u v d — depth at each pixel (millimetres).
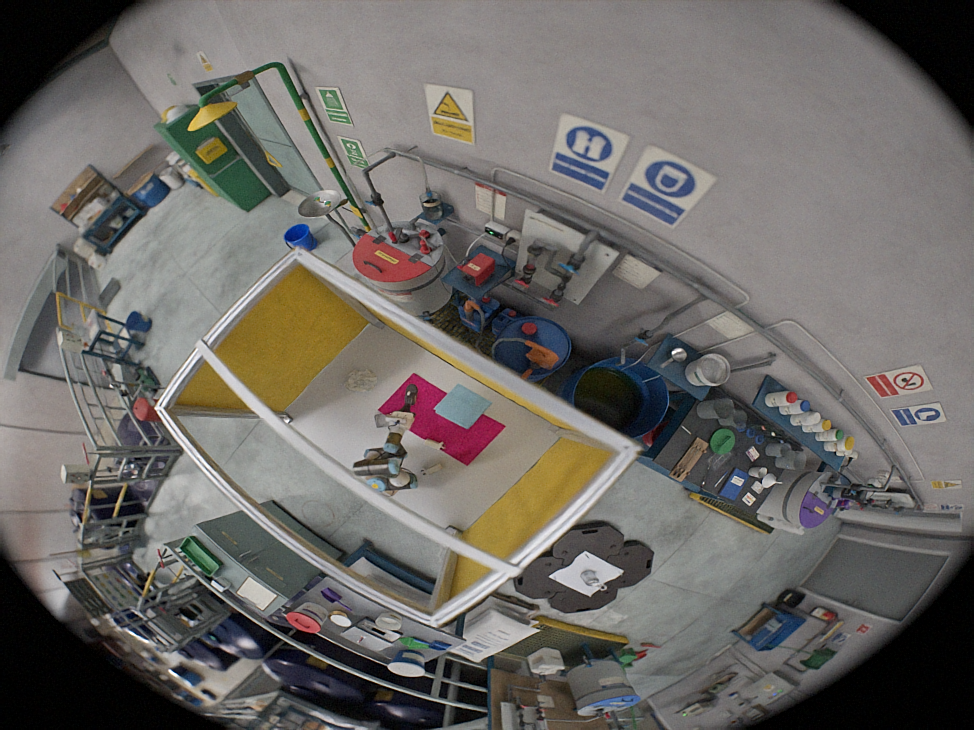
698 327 1258
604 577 1845
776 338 960
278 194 3110
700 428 1548
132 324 2491
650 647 1537
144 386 2027
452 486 1487
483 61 578
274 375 1314
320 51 665
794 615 1097
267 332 1099
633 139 646
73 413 3624
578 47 423
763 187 532
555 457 1326
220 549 1167
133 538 1669
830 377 867
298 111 1088
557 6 303
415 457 1534
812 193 440
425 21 450
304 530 1975
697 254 905
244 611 936
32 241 1464
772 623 1131
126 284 2865
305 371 1535
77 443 3795
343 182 1775
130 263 2984
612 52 400
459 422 1581
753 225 657
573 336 2261
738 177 558
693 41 267
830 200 415
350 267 2819
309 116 1154
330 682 1573
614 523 2119
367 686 1840
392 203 1840
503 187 1094
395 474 1187
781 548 1864
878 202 305
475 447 1549
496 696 829
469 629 1455
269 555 1411
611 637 1594
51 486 2538
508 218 1364
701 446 1504
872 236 385
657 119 542
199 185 3283
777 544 1891
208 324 2652
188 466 2185
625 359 1794
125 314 2712
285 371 1377
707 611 1671
